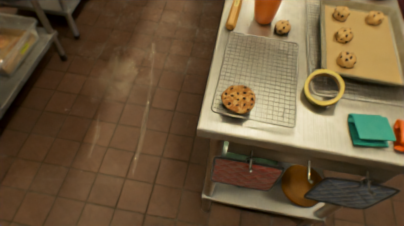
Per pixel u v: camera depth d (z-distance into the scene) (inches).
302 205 48.02
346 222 57.13
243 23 35.70
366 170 28.66
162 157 63.52
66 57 77.70
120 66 77.60
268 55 31.77
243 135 26.96
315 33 35.15
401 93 30.40
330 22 34.90
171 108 70.67
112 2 92.46
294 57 32.77
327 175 62.51
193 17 89.82
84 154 63.19
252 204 48.89
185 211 57.24
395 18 34.86
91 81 74.43
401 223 57.40
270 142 26.79
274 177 31.52
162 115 69.49
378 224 57.15
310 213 48.40
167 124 68.16
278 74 30.23
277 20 36.24
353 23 34.94
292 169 51.48
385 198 31.14
